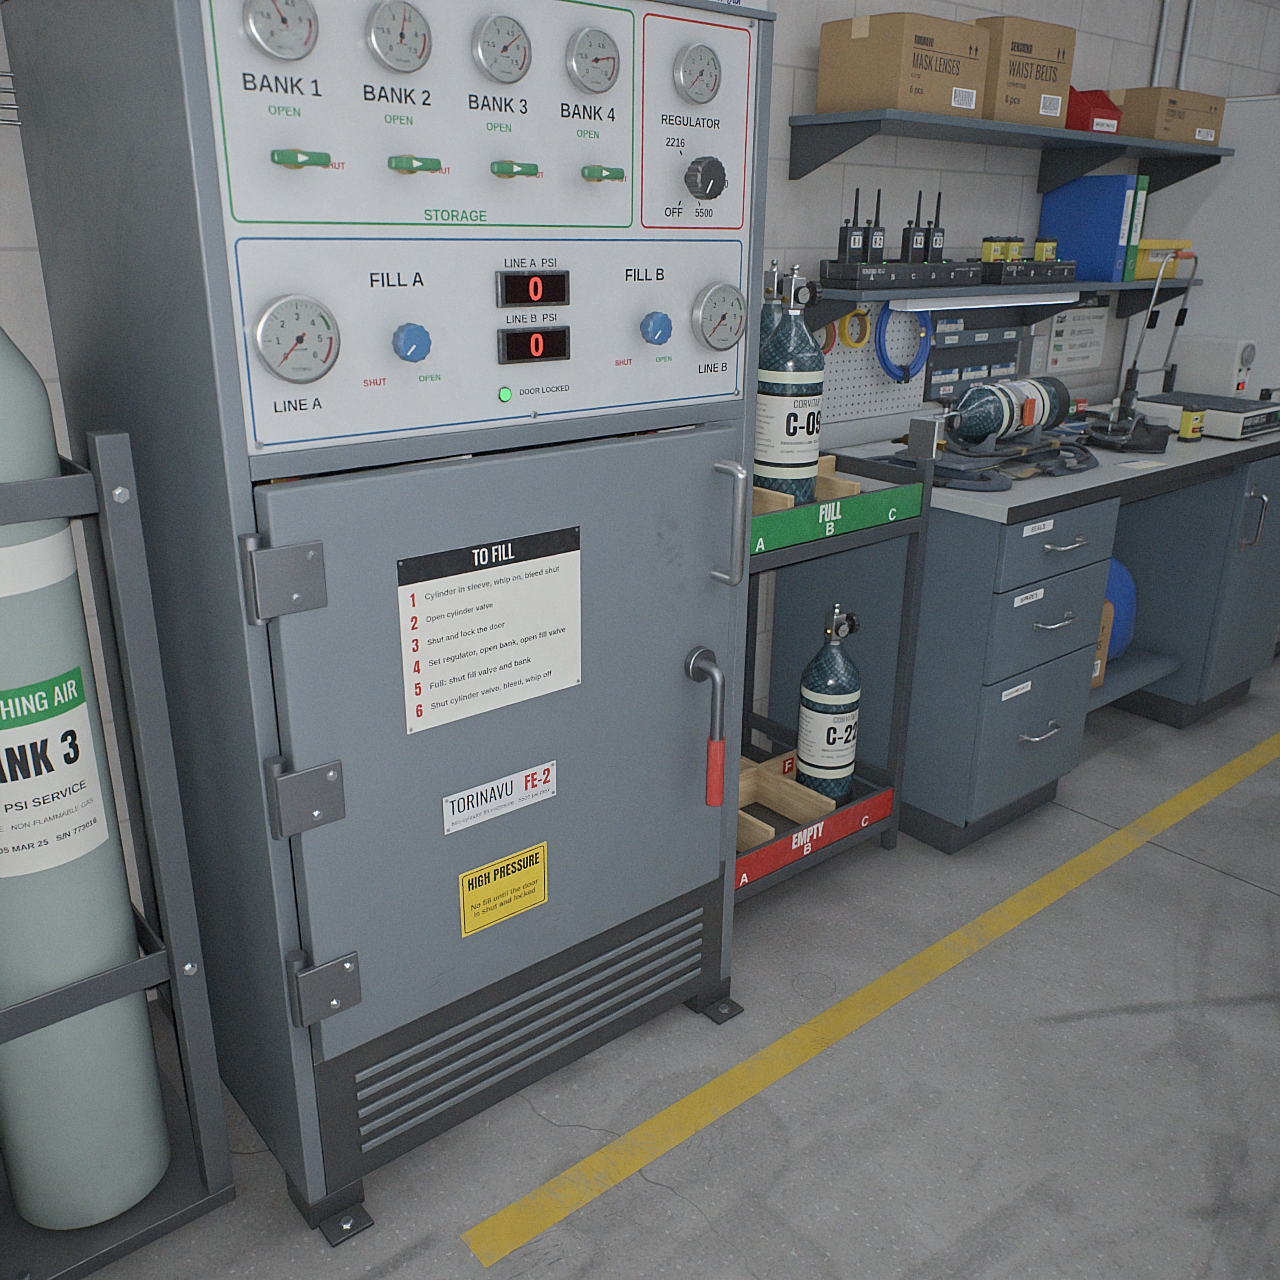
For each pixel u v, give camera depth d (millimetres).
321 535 1408
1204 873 2780
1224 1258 1736
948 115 2656
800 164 2745
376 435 1477
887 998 2311
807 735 2746
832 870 2770
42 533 1423
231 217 1289
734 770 2125
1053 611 2750
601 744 1817
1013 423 2870
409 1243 1742
